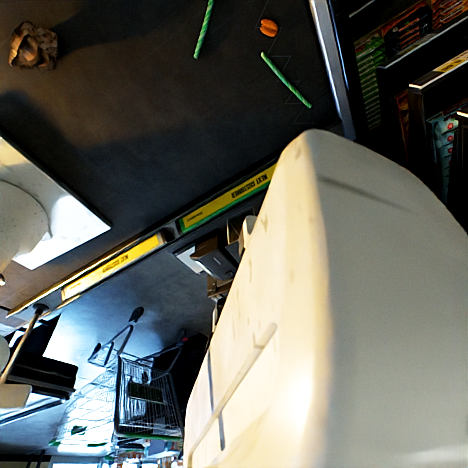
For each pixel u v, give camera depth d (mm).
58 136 495
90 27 397
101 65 431
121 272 754
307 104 521
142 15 397
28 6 372
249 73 473
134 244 699
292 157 50
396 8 819
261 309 62
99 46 414
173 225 675
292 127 555
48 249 657
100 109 475
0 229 488
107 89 456
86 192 583
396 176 56
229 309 93
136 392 1907
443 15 794
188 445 153
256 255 70
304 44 456
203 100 492
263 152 584
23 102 449
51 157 519
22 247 541
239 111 516
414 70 561
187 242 738
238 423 76
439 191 563
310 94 515
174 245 738
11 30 386
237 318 81
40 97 448
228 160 584
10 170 509
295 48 458
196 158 569
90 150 522
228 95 493
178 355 2404
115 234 677
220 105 503
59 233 629
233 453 54
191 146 549
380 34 829
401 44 832
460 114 372
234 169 602
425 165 533
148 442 2204
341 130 568
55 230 621
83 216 607
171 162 566
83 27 396
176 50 433
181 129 522
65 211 590
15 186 531
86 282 737
